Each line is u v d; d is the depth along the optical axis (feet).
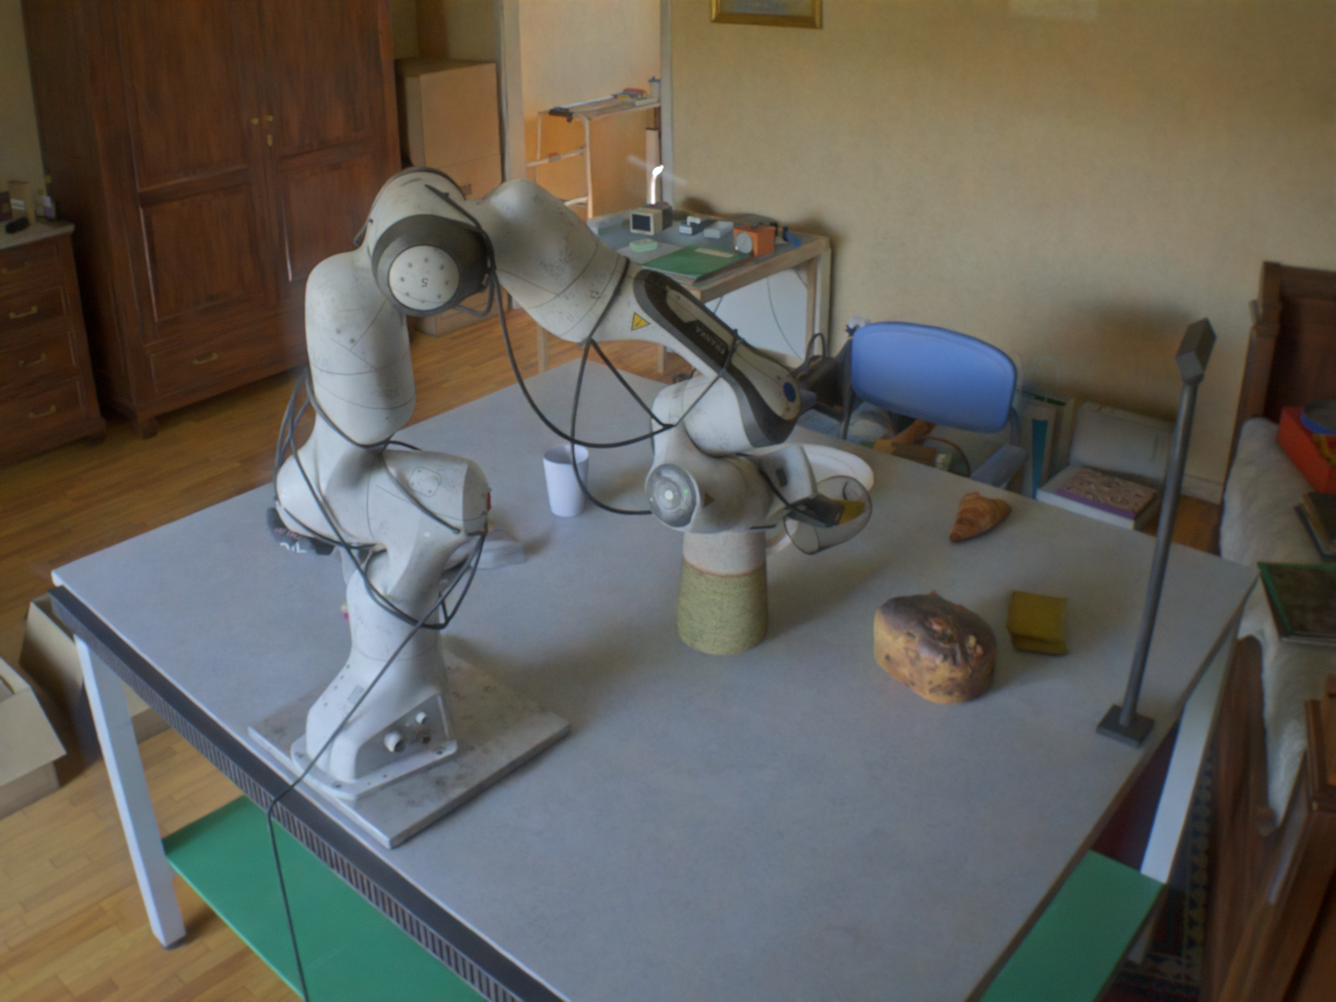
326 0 15.602
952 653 4.880
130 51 13.734
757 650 5.433
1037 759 4.547
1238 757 6.803
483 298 18.706
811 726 4.883
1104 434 12.480
